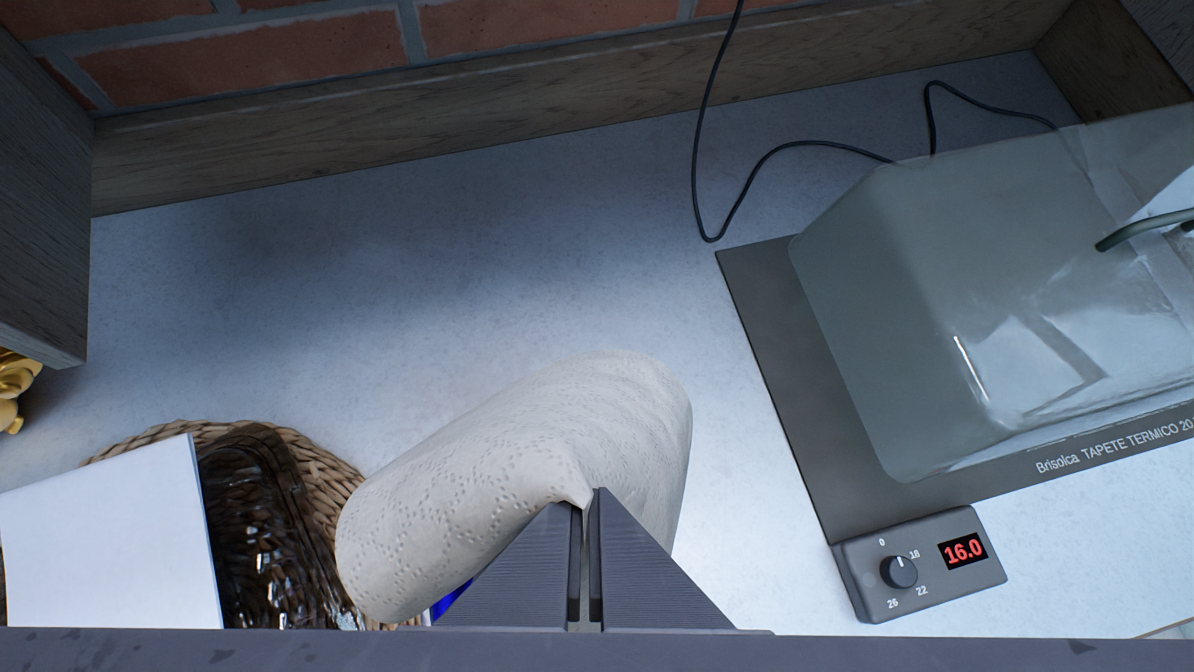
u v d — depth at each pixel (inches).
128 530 15.60
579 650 2.46
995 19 26.07
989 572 18.80
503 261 23.06
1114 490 20.94
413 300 22.27
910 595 18.44
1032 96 27.57
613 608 3.64
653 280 23.08
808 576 19.39
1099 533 20.36
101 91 19.19
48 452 19.63
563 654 2.44
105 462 16.06
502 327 22.05
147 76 19.12
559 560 4.10
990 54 28.25
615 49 22.13
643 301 22.73
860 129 26.35
